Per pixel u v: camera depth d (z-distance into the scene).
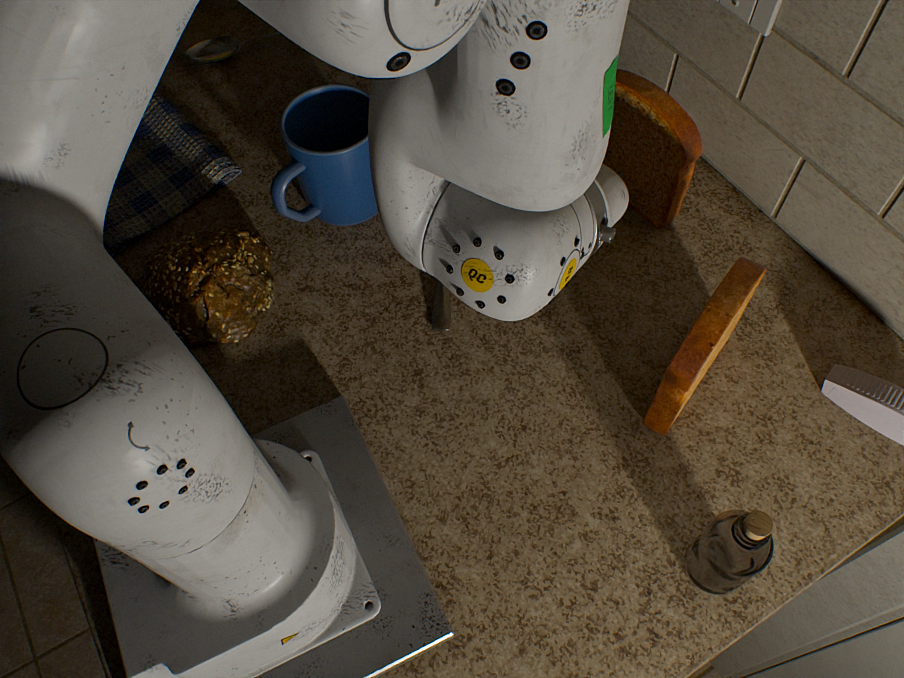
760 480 0.527
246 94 0.762
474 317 0.609
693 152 0.567
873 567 0.739
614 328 0.597
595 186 0.467
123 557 0.430
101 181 0.328
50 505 0.270
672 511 0.518
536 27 0.278
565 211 0.427
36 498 1.513
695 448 0.542
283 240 0.660
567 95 0.308
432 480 0.538
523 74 0.297
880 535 0.731
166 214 0.673
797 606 0.918
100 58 0.290
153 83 0.323
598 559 0.504
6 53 0.273
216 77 0.778
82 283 0.282
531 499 0.528
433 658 0.476
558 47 0.286
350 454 0.537
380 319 0.612
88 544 0.525
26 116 0.287
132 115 0.323
